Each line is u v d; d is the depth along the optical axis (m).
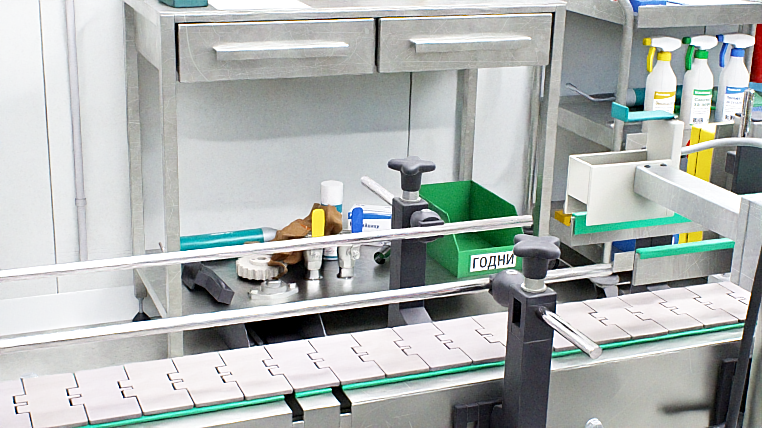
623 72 2.871
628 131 3.056
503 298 0.863
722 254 0.963
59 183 2.895
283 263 2.848
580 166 0.943
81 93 2.848
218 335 2.983
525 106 3.355
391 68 2.606
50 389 0.842
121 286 3.041
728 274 1.170
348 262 2.837
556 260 3.458
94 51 2.830
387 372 0.886
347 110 3.140
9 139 2.815
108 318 3.046
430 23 2.610
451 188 3.186
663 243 1.123
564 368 0.921
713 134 1.454
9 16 2.729
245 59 2.432
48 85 2.812
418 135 3.248
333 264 2.949
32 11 2.745
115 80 2.871
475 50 2.675
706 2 3.103
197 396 0.838
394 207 1.045
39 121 2.830
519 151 3.394
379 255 2.980
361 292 2.769
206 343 2.933
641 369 0.953
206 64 2.437
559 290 3.362
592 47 3.383
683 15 2.876
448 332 0.963
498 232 3.074
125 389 0.845
